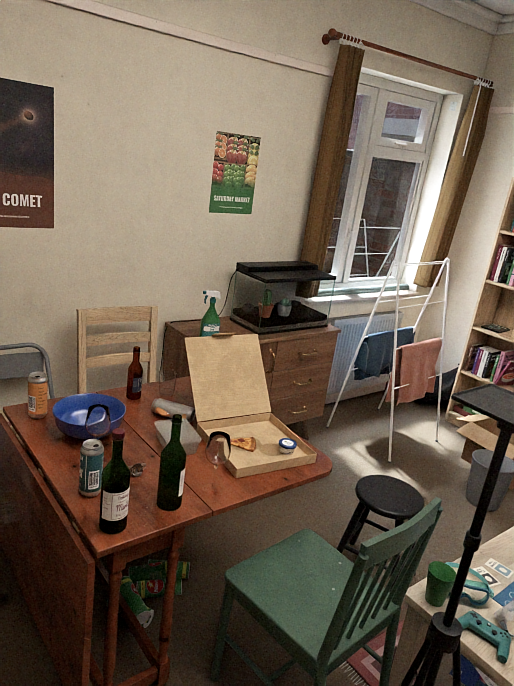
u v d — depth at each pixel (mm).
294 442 2064
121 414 2038
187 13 2629
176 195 2911
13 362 2590
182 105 2764
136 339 2854
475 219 4230
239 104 2954
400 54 3384
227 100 2903
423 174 4305
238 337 2283
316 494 3124
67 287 2727
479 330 3970
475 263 4266
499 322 4127
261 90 3005
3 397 2725
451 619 1491
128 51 2526
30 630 2082
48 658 1986
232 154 3030
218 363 2209
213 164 2980
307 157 3353
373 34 3337
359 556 1410
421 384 3664
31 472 1794
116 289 2888
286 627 1668
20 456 1880
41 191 2502
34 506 1805
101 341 2752
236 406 2199
